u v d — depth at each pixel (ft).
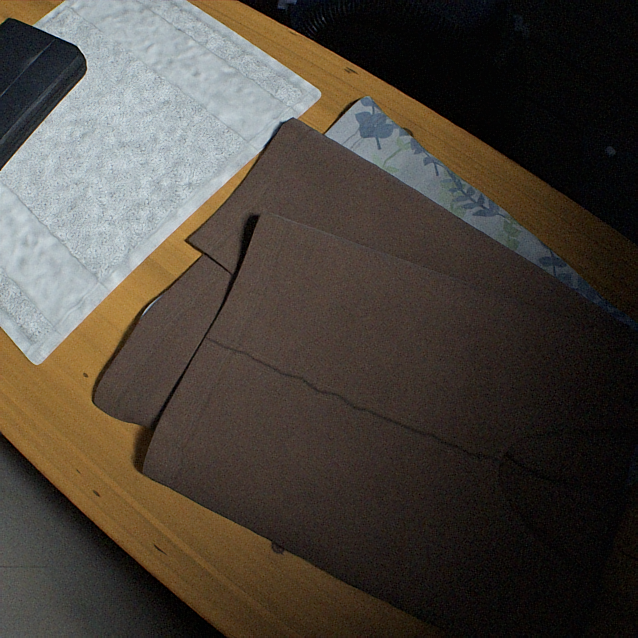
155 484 1.272
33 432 1.304
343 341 1.316
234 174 1.508
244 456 1.211
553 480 1.210
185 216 1.458
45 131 1.544
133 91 1.581
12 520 1.361
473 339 1.302
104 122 1.549
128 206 1.467
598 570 1.104
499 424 1.245
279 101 1.564
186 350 1.310
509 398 1.269
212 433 1.223
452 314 1.304
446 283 1.311
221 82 1.586
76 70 1.544
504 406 1.262
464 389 1.278
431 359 1.298
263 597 1.199
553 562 1.121
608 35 4.049
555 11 4.111
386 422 1.268
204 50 1.624
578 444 1.218
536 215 1.474
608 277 1.422
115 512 1.252
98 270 1.413
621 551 1.219
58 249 1.431
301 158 1.461
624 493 1.259
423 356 1.300
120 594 1.497
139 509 1.254
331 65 1.620
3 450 1.910
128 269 1.414
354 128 1.530
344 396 1.286
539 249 1.394
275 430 1.237
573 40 4.020
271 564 1.221
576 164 3.682
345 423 1.261
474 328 1.302
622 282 1.418
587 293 1.361
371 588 1.149
